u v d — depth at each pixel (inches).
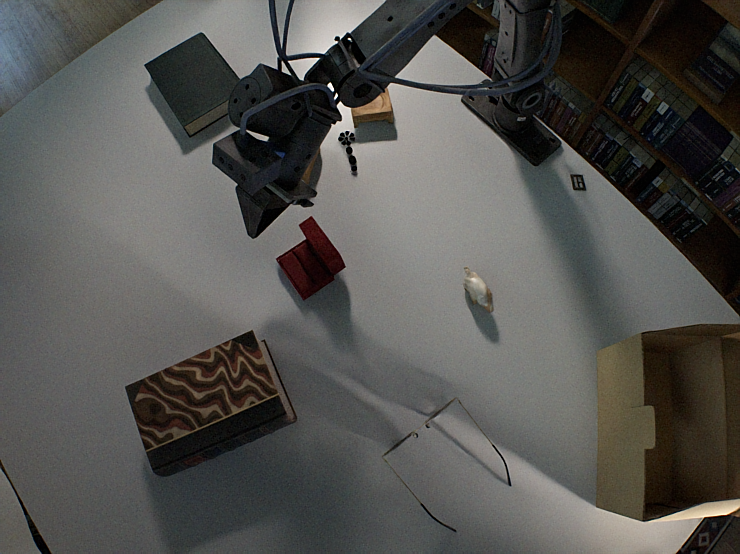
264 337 27.58
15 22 88.36
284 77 19.97
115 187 31.19
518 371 26.74
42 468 24.70
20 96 80.12
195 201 30.68
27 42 85.58
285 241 29.62
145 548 23.34
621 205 30.31
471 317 27.87
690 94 46.57
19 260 29.41
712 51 43.95
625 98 55.34
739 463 18.38
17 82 81.52
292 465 25.12
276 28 17.96
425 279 28.69
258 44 35.37
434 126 32.44
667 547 22.88
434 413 26.00
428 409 26.11
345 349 27.31
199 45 33.70
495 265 28.95
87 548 23.16
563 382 26.47
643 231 29.65
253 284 28.69
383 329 27.69
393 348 27.31
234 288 28.61
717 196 52.78
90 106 33.80
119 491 24.43
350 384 26.63
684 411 23.96
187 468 23.64
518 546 23.41
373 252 29.32
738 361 19.75
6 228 30.29
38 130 33.23
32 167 32.02
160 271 29.03
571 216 30.04
